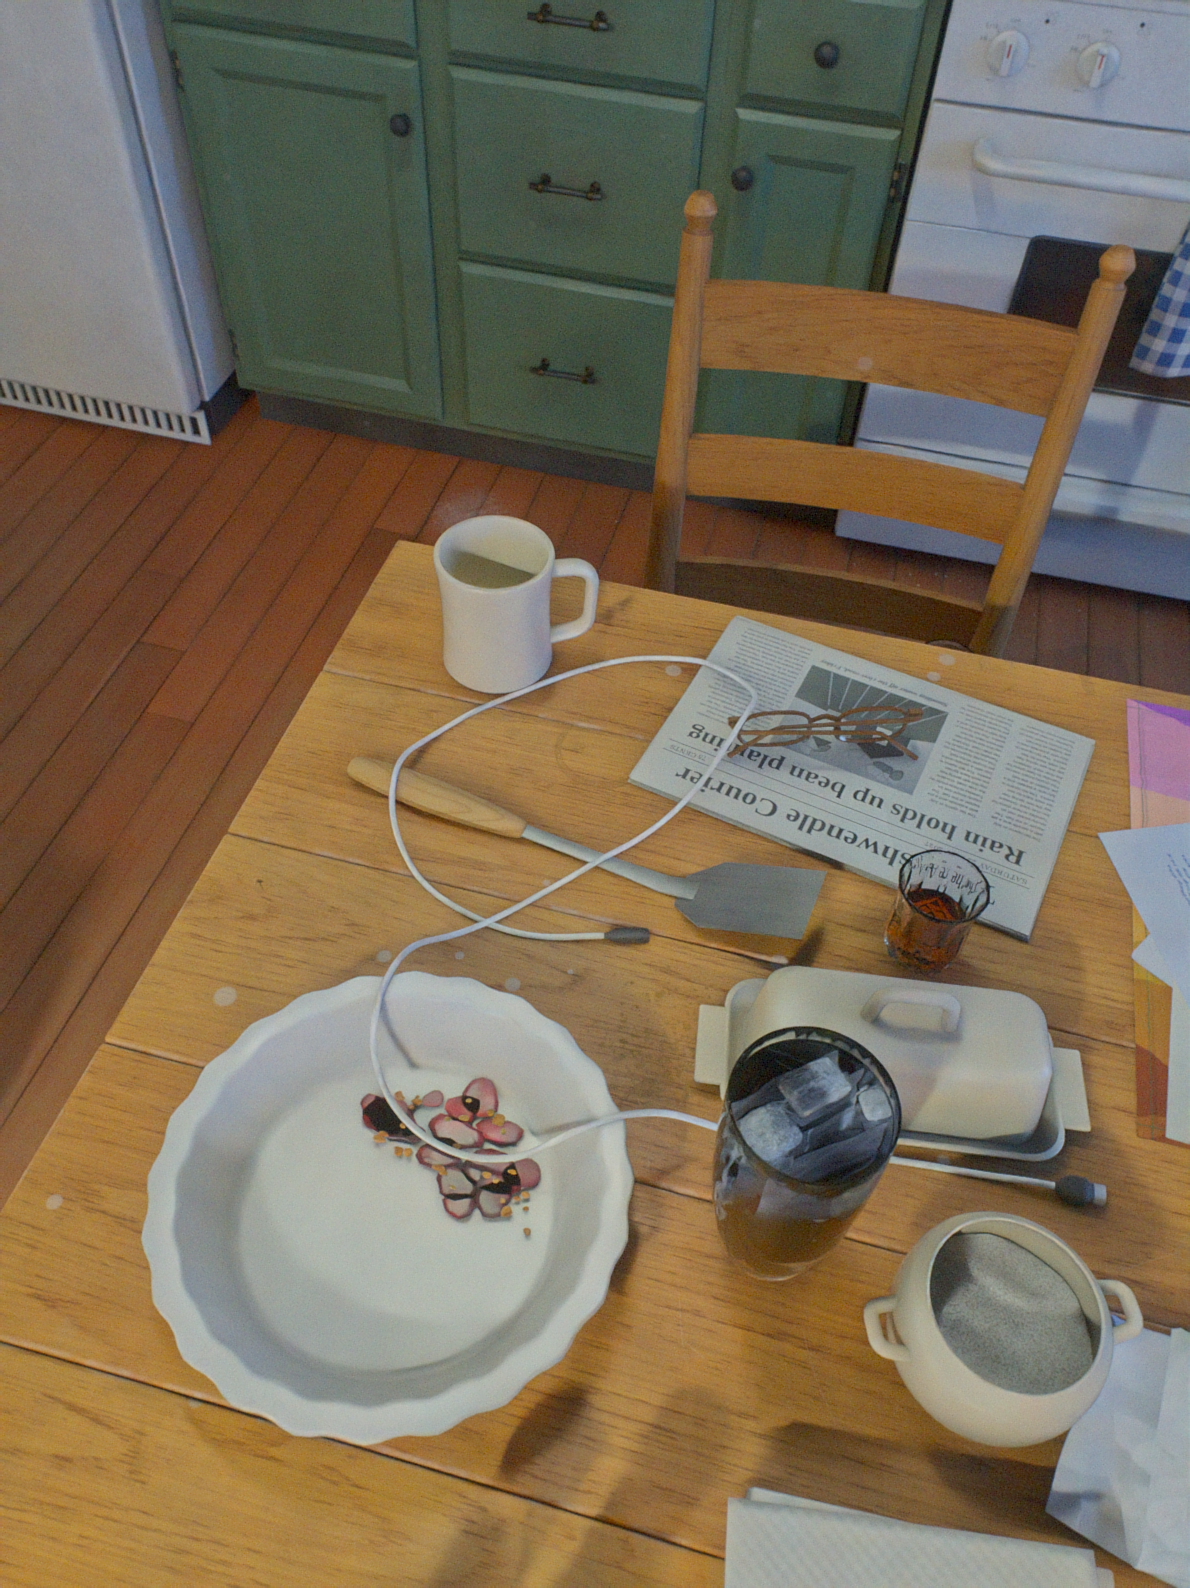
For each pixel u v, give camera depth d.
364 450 2.390
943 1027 0.679
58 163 1.951
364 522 2.251
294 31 1.839
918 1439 0.608
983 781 0.874
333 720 0.896
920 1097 0.681
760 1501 0.561
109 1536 0.570
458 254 2.026
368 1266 0.645
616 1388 0.617
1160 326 1.728
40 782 1.836
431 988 0.706
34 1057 1.554
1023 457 1.994
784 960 0.780
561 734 0.896
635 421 2.145
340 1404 0.567
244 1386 0.570
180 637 2.042
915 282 1.835
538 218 1.927
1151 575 2.098
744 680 0.929
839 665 0.943
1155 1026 0.759
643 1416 0.609
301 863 0.814
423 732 0.892
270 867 0.811
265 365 2.256
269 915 0.787
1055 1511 0.583
